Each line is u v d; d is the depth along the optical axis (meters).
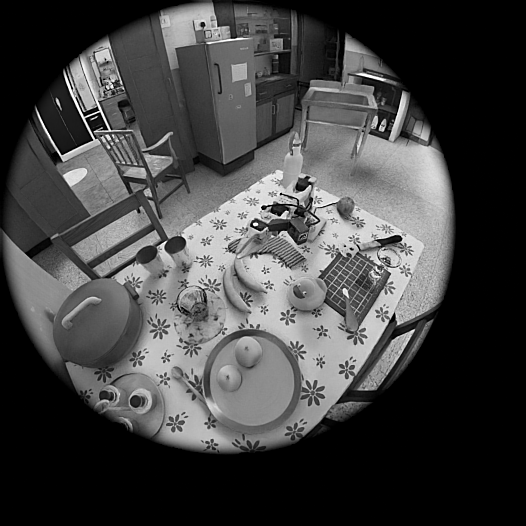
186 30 1.723
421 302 1.170
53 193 1.686
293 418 0.392
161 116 1.992
